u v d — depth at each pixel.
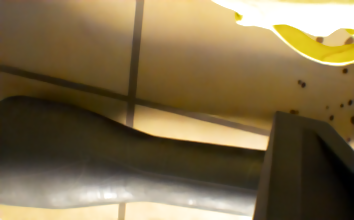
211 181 0.300
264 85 0.307
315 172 0.136
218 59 0.305
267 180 0.125
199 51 0.305
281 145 0.134
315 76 0.299
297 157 0.132
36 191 0.309
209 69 0.309
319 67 0.296
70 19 0.312
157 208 0.365
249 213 0.302
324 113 0.308
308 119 0.147
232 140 0.328
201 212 0.359
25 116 0.313
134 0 0.299
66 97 0.337
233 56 0.303
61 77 0.331
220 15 0.293
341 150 0.139
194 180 0.301
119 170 0.305
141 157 0.306
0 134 0.309
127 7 0.301
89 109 0.338
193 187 0.302
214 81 0.312
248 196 0.297
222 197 0.300
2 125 0.310
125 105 0.332
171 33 0.303
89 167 0.305
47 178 0.306
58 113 0.314
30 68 0.333
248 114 0.318
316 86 0.301
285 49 0.295
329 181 0.135
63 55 0.324
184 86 0.317
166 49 0.309
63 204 0.315
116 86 0.327
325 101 0.304
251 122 0.320
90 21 0.310
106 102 0.333
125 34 0.309
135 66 0.318
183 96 0.321
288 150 0.133
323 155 0.139
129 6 0.301
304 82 0.301
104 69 0.323
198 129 0.329
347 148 0.140
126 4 0.301
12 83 0.340
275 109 0.313
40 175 0.306
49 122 0.310
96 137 0.308
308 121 0.146
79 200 0.312
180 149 0.307
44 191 0.309
